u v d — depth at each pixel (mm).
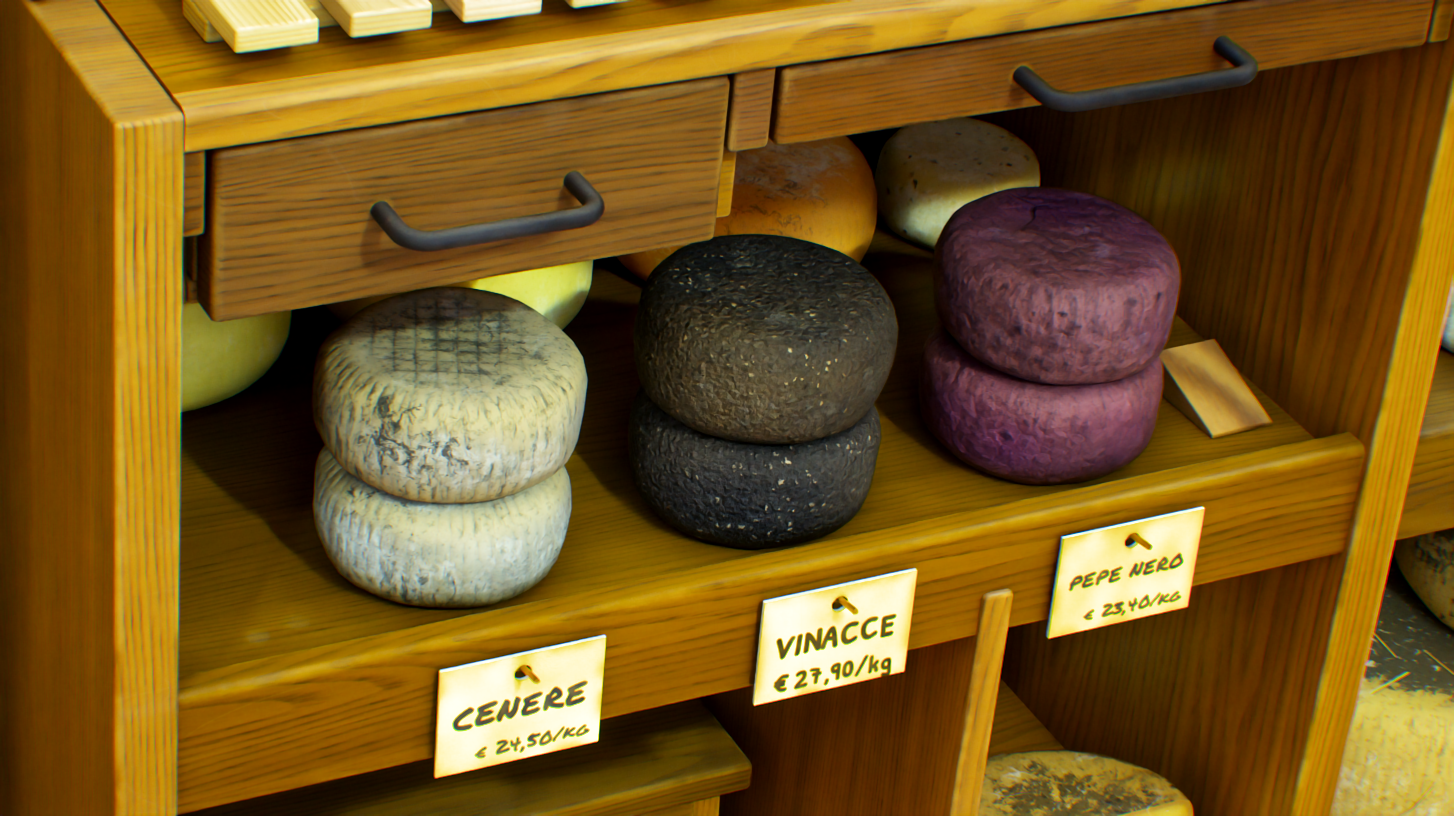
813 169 2031
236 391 1887
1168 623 2129
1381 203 1870
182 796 1676
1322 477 1917
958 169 2081
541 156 1580
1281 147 1941
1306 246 1936
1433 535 2179
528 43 1559
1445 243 1856
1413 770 2135
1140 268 1857
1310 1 1737
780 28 1597
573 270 1950
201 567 1768
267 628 1730
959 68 1661
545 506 1747
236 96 1494
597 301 2019
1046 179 2164
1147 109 2052
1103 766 2110
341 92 1510
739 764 2099
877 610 1810
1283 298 1964
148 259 1507
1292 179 1937
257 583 1761
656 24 1586
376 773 2061
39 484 1674
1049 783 2091
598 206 1569
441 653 1702
